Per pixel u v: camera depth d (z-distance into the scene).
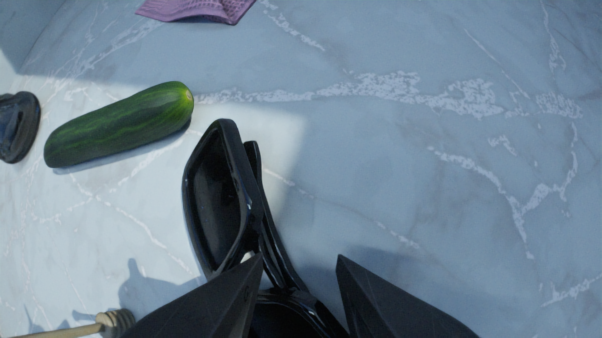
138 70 0.196
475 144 0.136
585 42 0.141
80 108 0.201
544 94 0.136
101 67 0.213
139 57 0.201
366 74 0.158
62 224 0.166
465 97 0.145
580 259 0.099
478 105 0.142
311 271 0.131
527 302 0.103
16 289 0.157
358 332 0.077
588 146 0.118
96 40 0.236
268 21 0.185
